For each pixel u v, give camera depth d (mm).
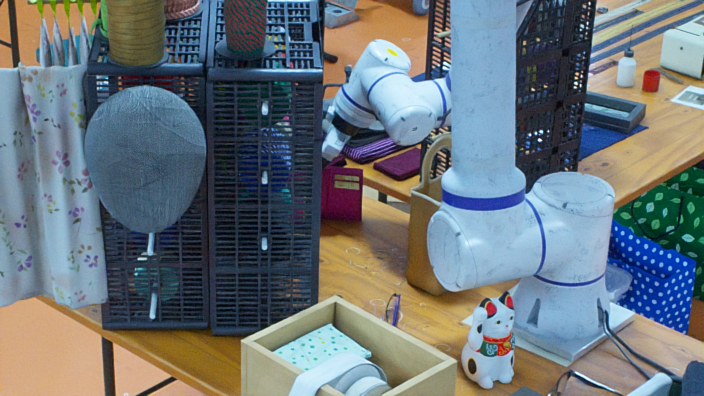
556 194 3131
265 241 3098
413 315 3317
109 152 2892
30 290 3199
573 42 3600
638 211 4871
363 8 6876
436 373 2888
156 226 2976
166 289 3261
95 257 3114
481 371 3080
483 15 2893
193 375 3109
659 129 4114
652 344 3245
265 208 3083
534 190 3151
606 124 4091
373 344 3051
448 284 3110
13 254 3131
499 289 3414
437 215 3095
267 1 2966
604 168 3916
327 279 3432
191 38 3067
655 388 2807
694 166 5027
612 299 3281
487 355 3061
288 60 2977
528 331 3240
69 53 3290
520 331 3242
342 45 6521
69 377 4447
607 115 4079
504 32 2916
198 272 3173
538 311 3240
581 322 3207
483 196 3008
